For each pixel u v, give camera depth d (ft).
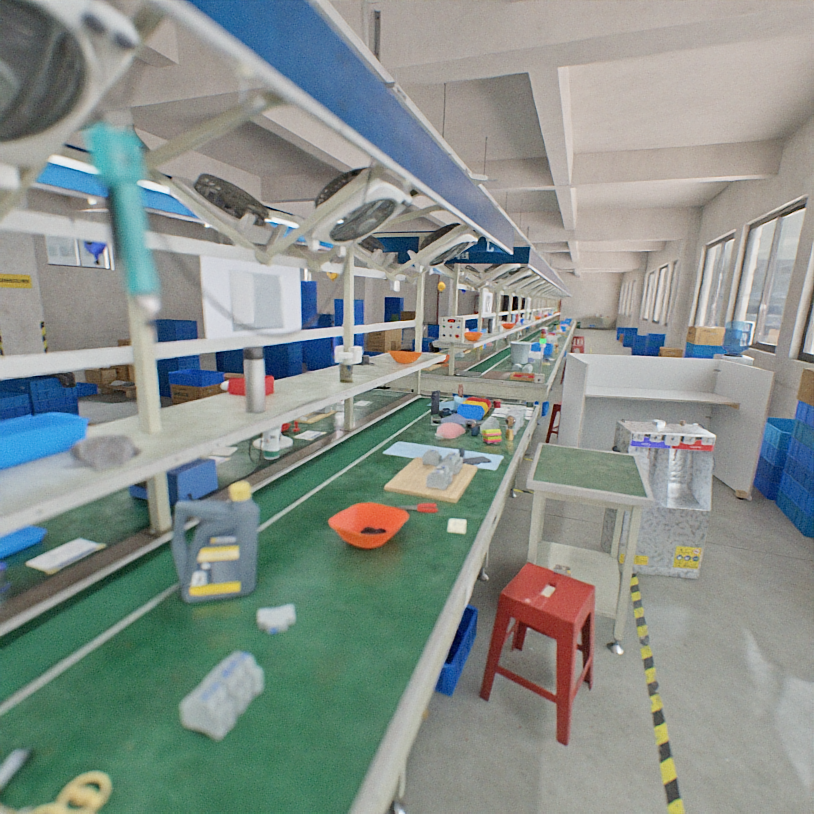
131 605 3.791
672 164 20.584
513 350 19.309
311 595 3.982
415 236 11.728
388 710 2.893
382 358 11.024
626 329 56.757
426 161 4.870
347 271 8.187
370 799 2.374
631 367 14.530
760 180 21.392
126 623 3.573
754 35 8.308
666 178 20.765
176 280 42.775
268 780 2.457
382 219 6.291
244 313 5.934
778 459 12.203
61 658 3.228
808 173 16.612
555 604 5.469
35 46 2.344
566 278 98.082
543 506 8.530
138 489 5.660
